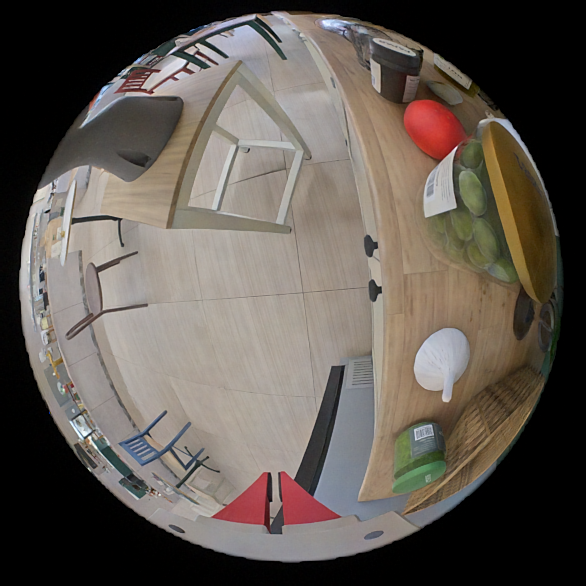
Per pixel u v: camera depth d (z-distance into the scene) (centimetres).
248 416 137.0
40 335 123.4
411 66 5.4
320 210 100.6
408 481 10.8
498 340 14.4
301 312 112.0
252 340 122.8
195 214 40.0
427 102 8.7
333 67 13.7
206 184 113.7
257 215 109.1
